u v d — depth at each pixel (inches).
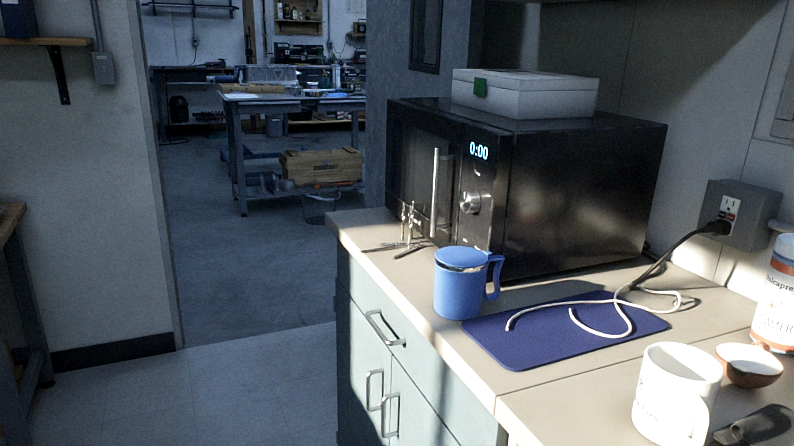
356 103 161.62
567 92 41.01
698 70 40.61
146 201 83.04
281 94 159.98
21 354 79.77
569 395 27.66
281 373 88.04
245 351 93.70
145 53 77.68
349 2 296.14
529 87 39.49
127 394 81.91
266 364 90.27
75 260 81.87
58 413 77.49
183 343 95.29
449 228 42.30
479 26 56.92
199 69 252.57
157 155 83.01
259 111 151.14
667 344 25.49
